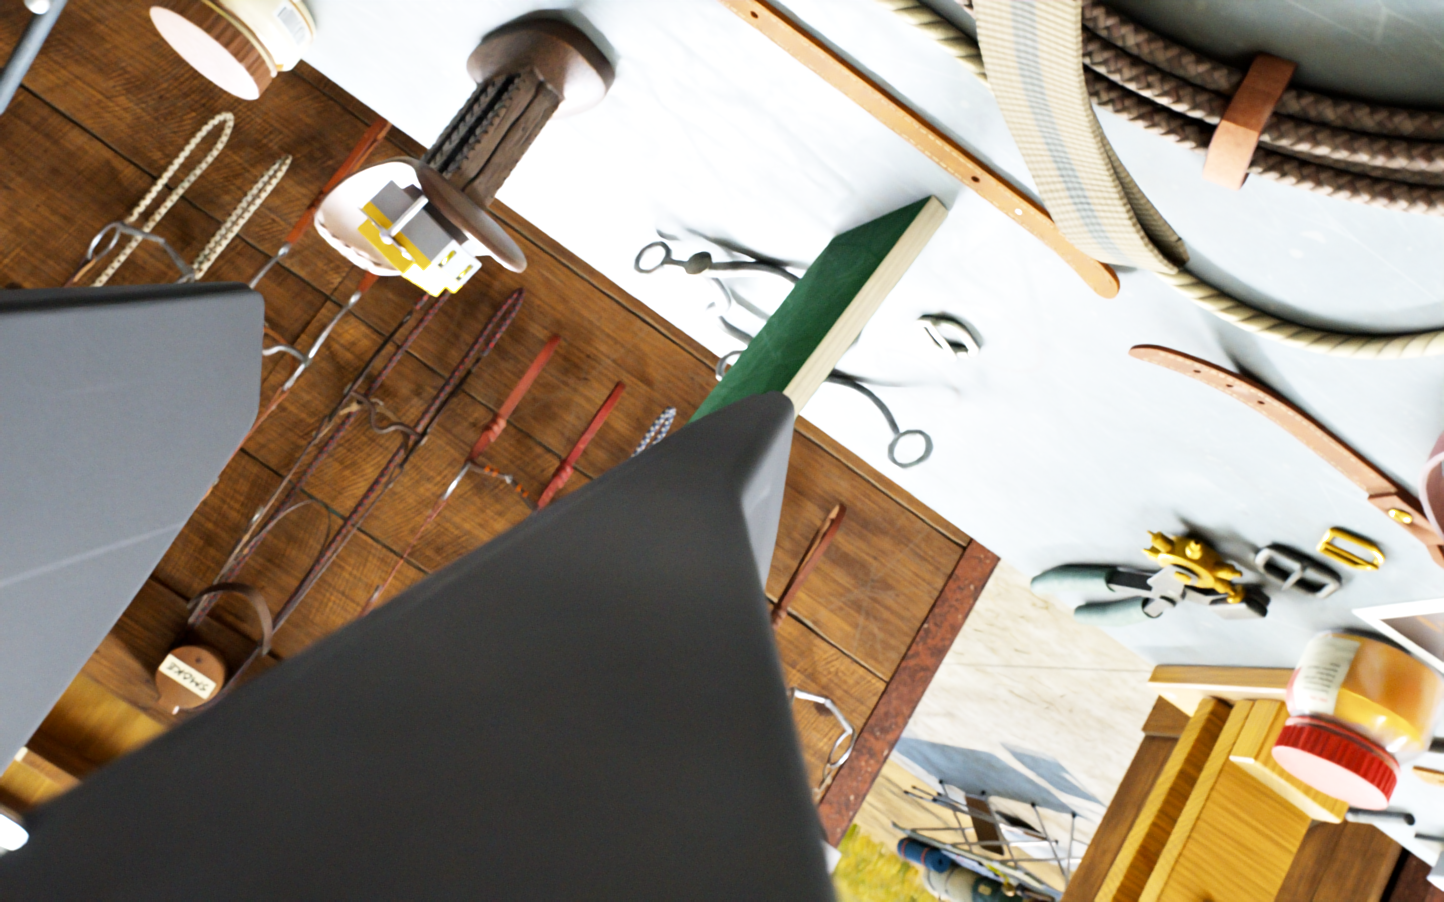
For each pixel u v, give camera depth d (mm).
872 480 2303
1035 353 706
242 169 2109
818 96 608
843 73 575
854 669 2244
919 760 8506
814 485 2276
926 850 8372
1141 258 504
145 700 1938
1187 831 890
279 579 2032
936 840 8149
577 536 56
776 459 85
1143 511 803
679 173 762
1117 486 793
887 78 566
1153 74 440
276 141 2129
